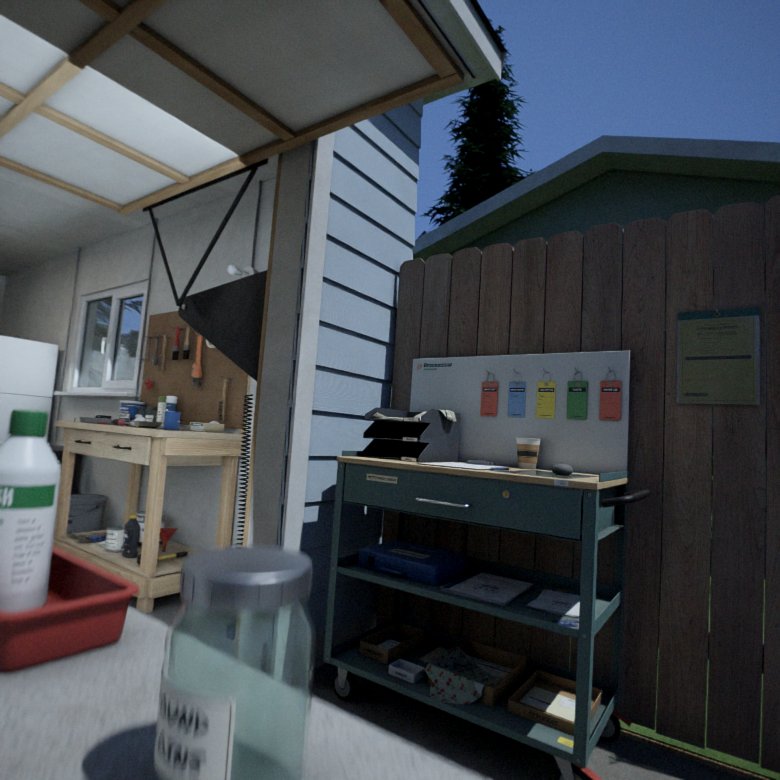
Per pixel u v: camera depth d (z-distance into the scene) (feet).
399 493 5.492
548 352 6.406
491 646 6.069
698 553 5.232
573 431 5.973
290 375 6.151
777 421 4.973
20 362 13.634
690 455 5.379
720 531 5.145
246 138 6.397
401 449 7.054
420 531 7.178
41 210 12.089
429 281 7.572
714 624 5.079
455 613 6.730
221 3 4.319
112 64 5.154
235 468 9.369
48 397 14.229
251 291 6.828
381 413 6.658
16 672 1.266
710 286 5.445
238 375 9.673
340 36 4.621
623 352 5.749
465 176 74.702
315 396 6.434
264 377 6.417
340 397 6.841
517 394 6.419
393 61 4.898
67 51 4.989
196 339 10.615
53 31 4.726
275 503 6.049
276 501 6.043
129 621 1.656
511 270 6.828
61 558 1.796
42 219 12.655
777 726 4.686
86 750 0.989
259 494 6.228
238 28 4.593
